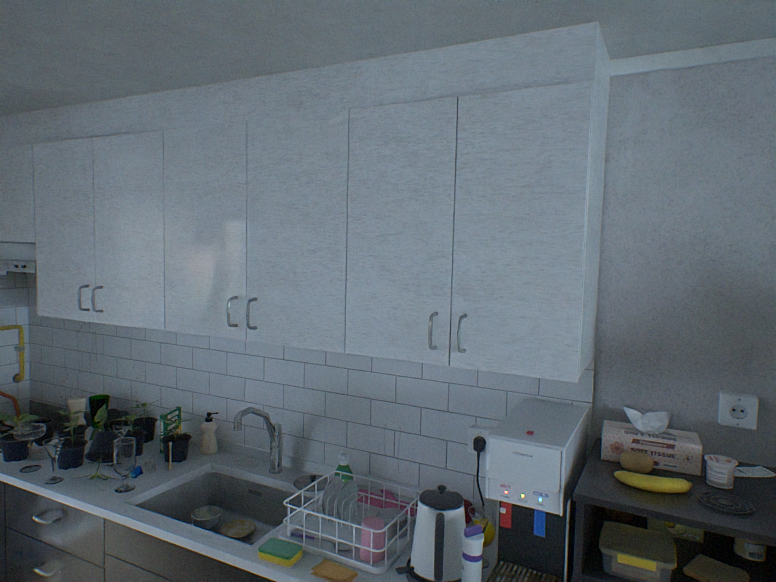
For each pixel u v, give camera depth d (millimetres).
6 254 2526
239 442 2330
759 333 1465
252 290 1836
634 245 1591
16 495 2102
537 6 1249
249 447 2297
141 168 2050
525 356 1424
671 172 1538
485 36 1427
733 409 1497
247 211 1827
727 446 1514
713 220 1499
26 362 2990
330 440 2112
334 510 1744
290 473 2147
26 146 2368
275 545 1571
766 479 1378
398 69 1567
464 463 1862
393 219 1578
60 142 2260
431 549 1425
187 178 1945
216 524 2092
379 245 1604
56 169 2283
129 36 1489
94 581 1909
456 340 1510
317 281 1713
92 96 2108
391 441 1988
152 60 1676
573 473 1440
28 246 2446
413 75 1547
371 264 1620
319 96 1695
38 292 2389
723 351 1505
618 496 1257
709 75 1485
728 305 1494
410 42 1478
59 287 2319
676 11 1265
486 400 1813
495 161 1432
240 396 2313
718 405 1518
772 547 1439
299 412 2174
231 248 1869
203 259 1931
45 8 1329
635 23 1333
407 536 1687
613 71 1576
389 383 1979
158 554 1750
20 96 2140
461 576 1436
